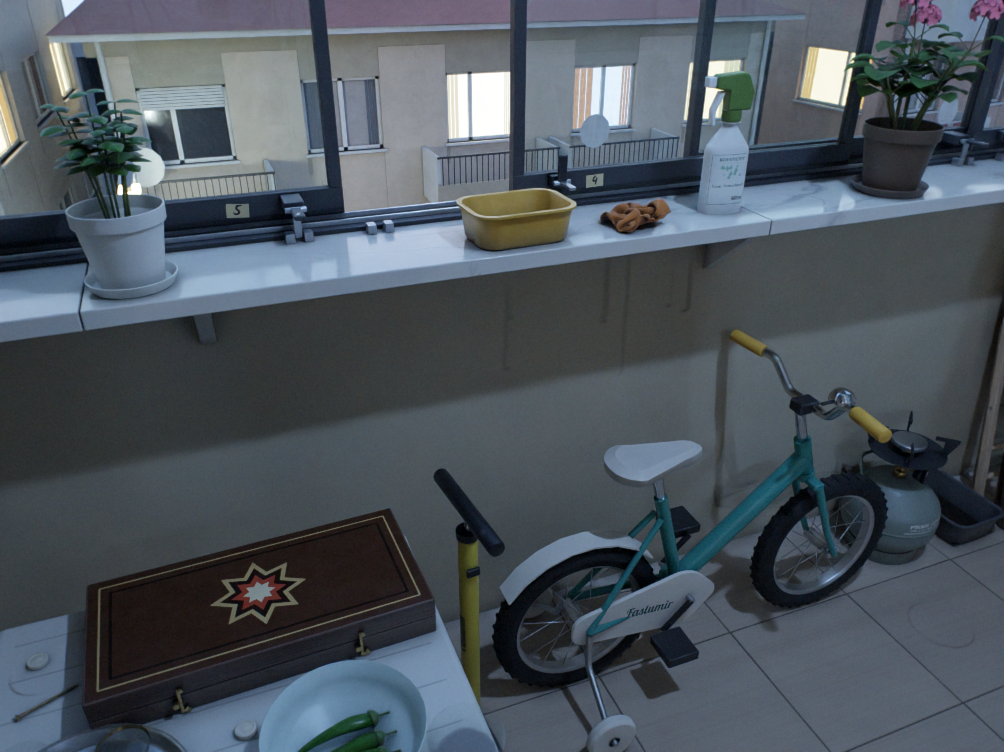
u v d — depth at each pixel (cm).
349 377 142.7
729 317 170.3
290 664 107.8
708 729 156.2
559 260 128.5
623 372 166.2
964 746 153.1
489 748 97.5
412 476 158.0
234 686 105.5
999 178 167.3
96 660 103.4
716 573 194.9
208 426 136.9
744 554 201.0
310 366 138.9
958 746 153.1
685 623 180.5
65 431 128.0
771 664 170.3
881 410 204.4
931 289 190.4
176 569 118.5
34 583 138.0
